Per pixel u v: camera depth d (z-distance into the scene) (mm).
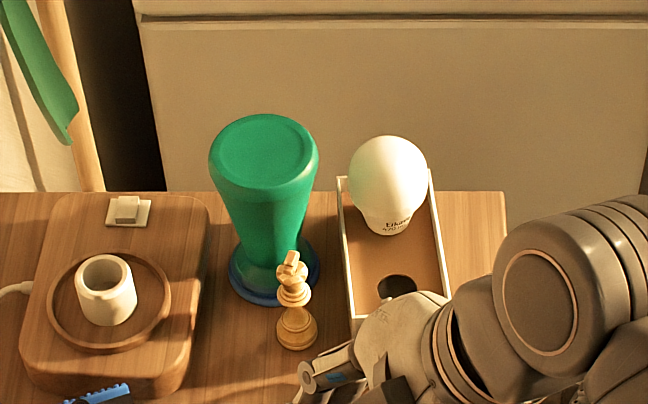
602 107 1447
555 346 540
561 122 1466
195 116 1477
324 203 1130
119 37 1766
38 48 1123
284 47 1397
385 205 1020
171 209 1091
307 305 1067
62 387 1012
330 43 1391
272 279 1057
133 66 1868
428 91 1438
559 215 549
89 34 1584
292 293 999
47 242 1075
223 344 1047
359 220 1079
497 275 565
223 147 987
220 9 1360
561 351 539
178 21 1383
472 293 587
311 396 732
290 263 974
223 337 1051
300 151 982
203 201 1137
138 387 1003
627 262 531
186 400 1017
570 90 1429
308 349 1041
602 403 526
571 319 530
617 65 1400
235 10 1362
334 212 1124
